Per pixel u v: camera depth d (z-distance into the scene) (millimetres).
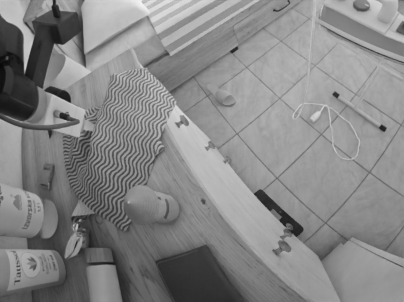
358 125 1026
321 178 837
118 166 272
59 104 193
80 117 230
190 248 179
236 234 202
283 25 1740
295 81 1320
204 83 1376
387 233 536
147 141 318
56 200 190
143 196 190
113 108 353
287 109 1174
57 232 139
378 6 441
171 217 205
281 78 1351
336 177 827
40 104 162
